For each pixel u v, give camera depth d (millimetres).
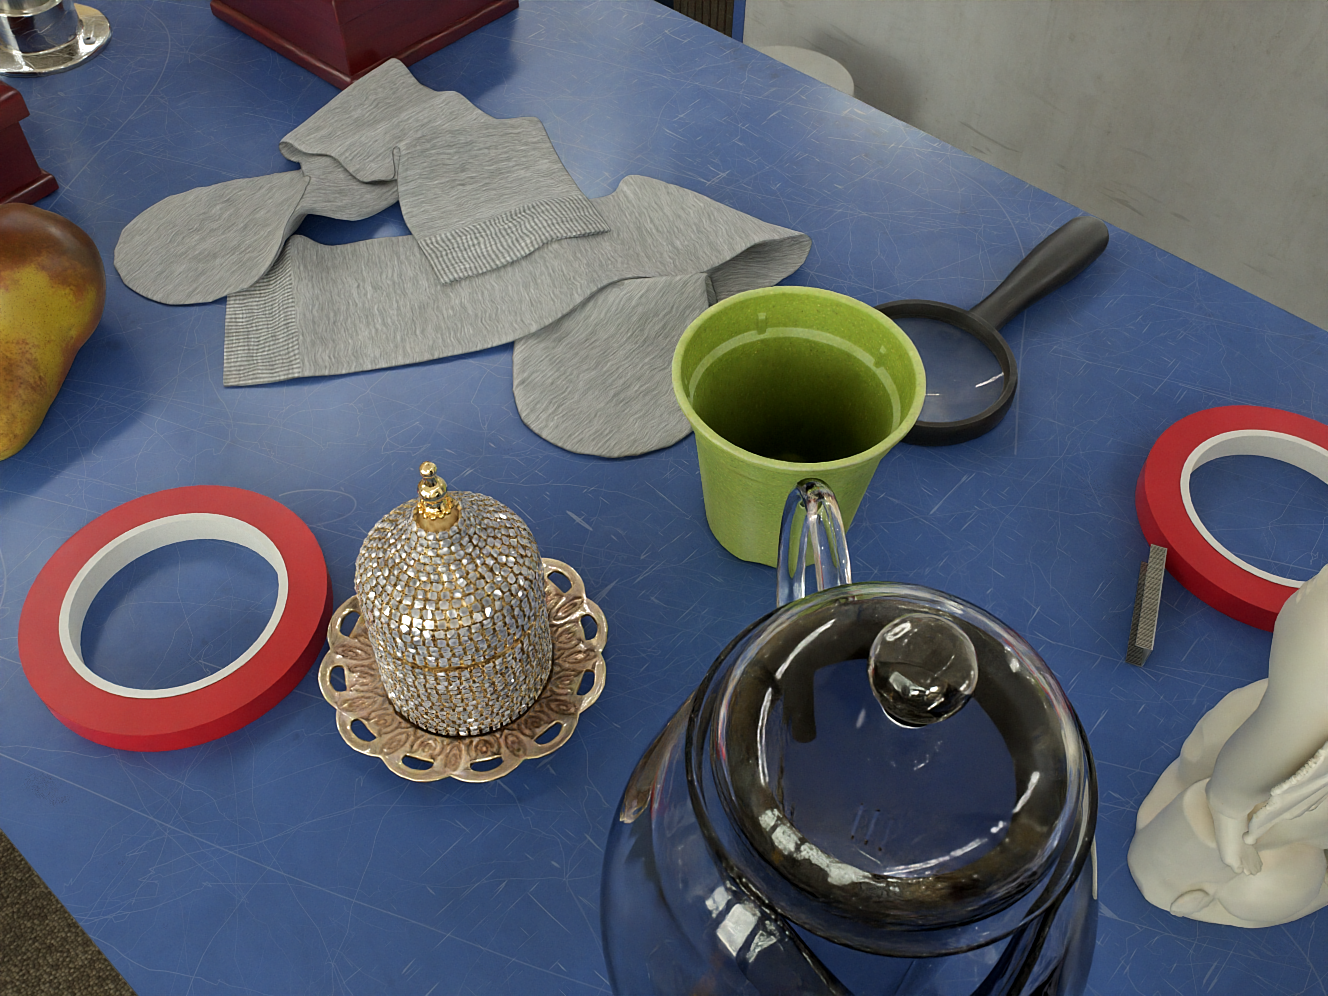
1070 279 604
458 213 633
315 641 463
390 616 395
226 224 624
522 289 596
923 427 533
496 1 749
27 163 624
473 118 683
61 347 531
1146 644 465
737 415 510
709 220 601
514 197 641
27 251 517
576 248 607
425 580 392
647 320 576
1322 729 305
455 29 733
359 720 440
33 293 518
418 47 718
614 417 546
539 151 661
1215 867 386
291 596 470
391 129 659
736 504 465
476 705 430
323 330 574
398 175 621
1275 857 386
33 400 519
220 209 629
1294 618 302
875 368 477
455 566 390
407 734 439
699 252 594
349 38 679
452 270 602
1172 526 501
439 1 716
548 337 577
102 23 738
